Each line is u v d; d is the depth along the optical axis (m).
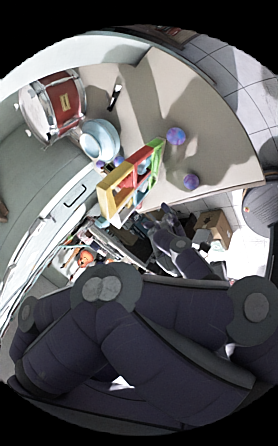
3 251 0.264
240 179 0.176
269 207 0.513
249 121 0.349
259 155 0.481
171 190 0.339
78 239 2.976
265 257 1.094
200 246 0.254
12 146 0.245
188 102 0.117
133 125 0.217
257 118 0.287
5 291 0.300
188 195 0.312
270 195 0.457
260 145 0.420
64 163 0.389
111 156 0.283
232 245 1.466
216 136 0.144
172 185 0.320
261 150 0.441
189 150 0.203
